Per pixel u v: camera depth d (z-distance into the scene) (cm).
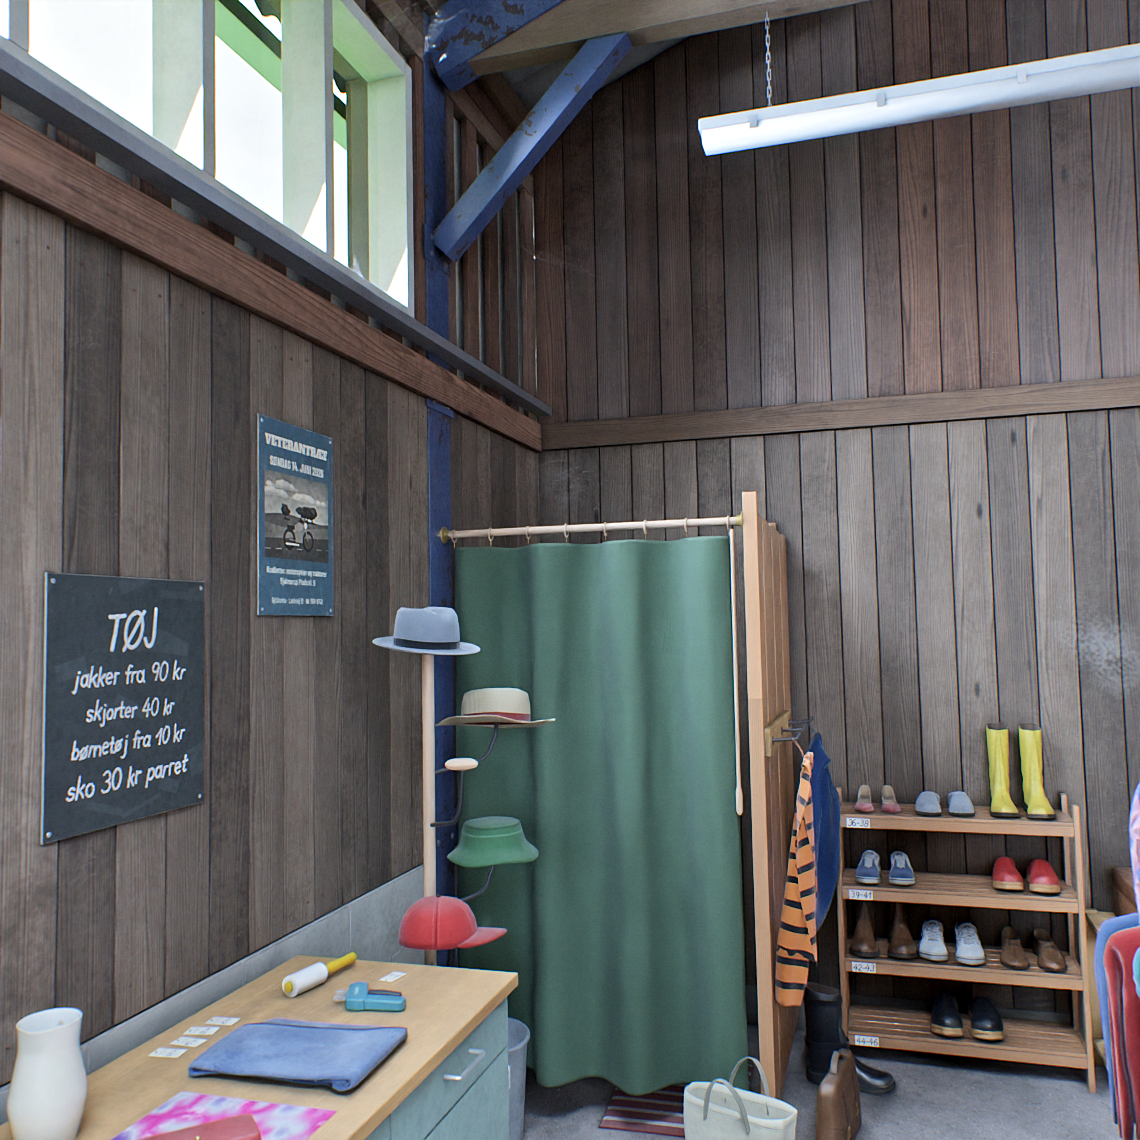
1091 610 399.3
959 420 417.3
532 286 472.5
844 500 428.7
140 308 217.9
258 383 258.3
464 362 372.7
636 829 333.3
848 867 420.3
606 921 342.3
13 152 184.3
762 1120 296.8
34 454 189.2
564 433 464.3
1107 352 402.6
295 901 266.3
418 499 346.0
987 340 415.6
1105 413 401.6
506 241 443.7
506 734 356.7
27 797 184.9
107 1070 193.4
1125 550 397.0
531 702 351.0
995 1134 335.0
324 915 280.4
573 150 472.6
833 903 421.3
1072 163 410.2
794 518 434.3
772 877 338.2
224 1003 226.6
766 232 444.5
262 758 254.1
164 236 222.4
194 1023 215.5
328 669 286.0
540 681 344.5
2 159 181.9
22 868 183.4
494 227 427.6
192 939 226.8
